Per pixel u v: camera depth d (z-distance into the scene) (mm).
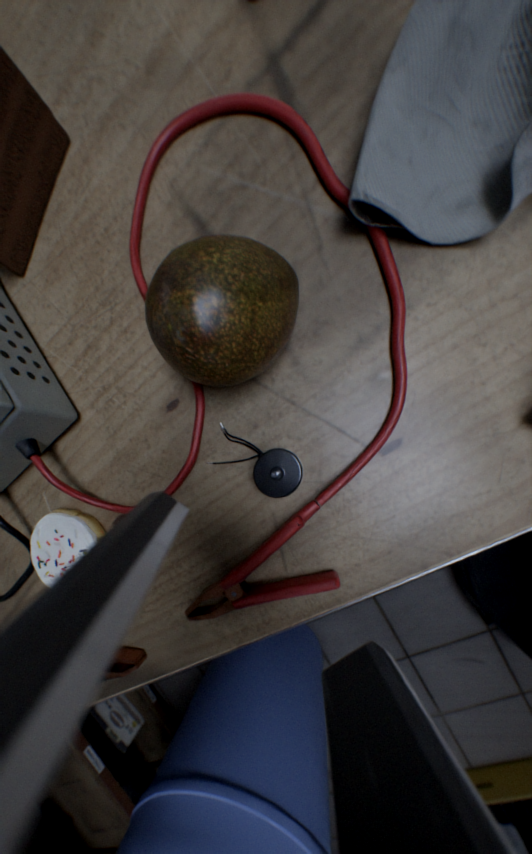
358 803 56
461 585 961
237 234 187
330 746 69
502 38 119
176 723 1565
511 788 1049
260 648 982
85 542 258
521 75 122
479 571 845
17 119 170
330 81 155
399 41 124
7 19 188
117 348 227
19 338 220
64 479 271
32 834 1179
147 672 303
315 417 202
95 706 1317
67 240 217
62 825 1204
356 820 55
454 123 140
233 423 218
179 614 274
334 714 73
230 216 185
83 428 253
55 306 232
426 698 1157
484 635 1042
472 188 148
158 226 198
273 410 208
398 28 142
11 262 218
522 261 154
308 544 225
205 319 132
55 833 1242
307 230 176
